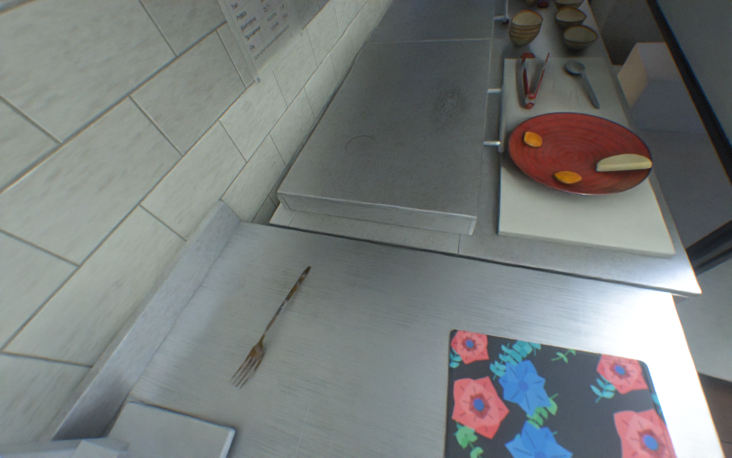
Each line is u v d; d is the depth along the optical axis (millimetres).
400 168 514
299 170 552
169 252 440
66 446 267
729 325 875
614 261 413
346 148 571
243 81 533
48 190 297
